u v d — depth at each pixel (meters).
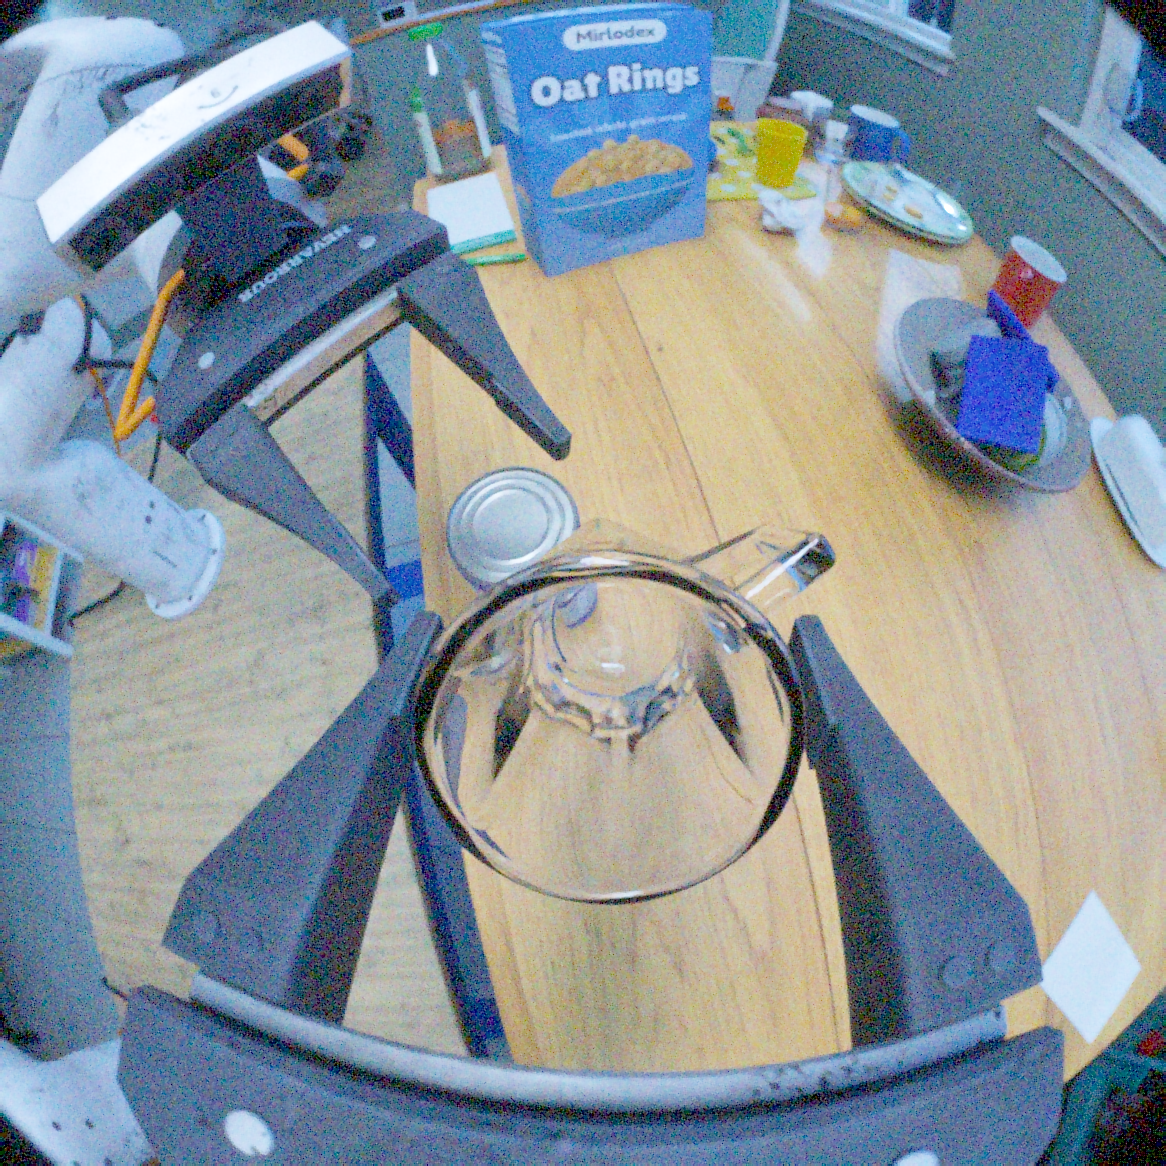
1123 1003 0.164
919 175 0.914
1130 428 0.317
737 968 0.274
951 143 0.739
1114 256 0.469
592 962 0.286
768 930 0.282
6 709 1.224
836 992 0.256
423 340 0.539
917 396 0.336
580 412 0.440
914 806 0.058
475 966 0.696
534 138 0.360
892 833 0.056
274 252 0.134
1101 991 0.184
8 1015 0.644
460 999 0.335
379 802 0.073
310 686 0.418
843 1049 0.235
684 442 0.421
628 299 0.491
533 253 0.517
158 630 0.455
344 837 0.062
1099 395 0.409
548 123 0.350
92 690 0.438
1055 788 0.279
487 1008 0.743
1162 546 0.321
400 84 1.223
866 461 0.399
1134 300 0.468
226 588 0.463
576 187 0.423
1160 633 0.301
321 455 0.509
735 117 1.039
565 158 0.390
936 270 0.493
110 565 0.363
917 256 0.504
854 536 0.376
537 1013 0.274
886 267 0.495
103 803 0.387
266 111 0.081
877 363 0.438
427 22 1.001
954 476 0.387
